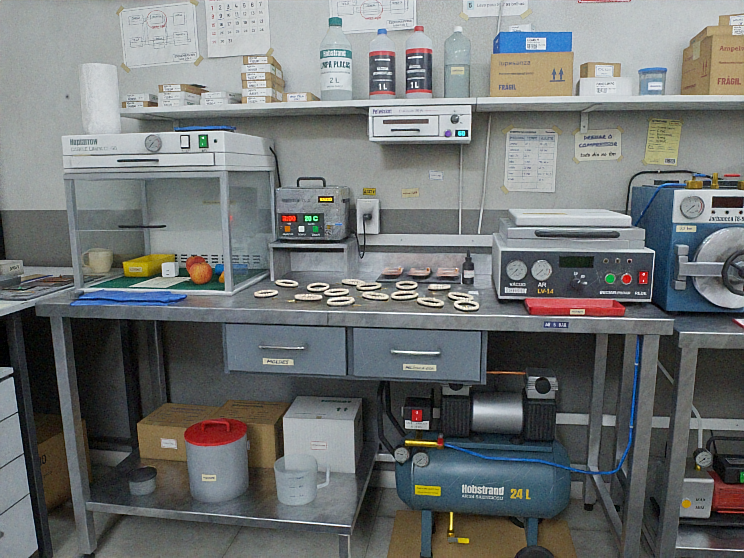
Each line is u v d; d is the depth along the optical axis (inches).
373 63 73.83
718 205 59.54
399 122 71.10
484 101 69.27
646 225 69.58
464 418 69.48
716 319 60.45
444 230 82.46
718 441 82.29
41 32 85.52
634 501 60.79
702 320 60.11
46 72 86.53
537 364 84.00
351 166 82.68
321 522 67.10
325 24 79.69
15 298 66.69
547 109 75.63
